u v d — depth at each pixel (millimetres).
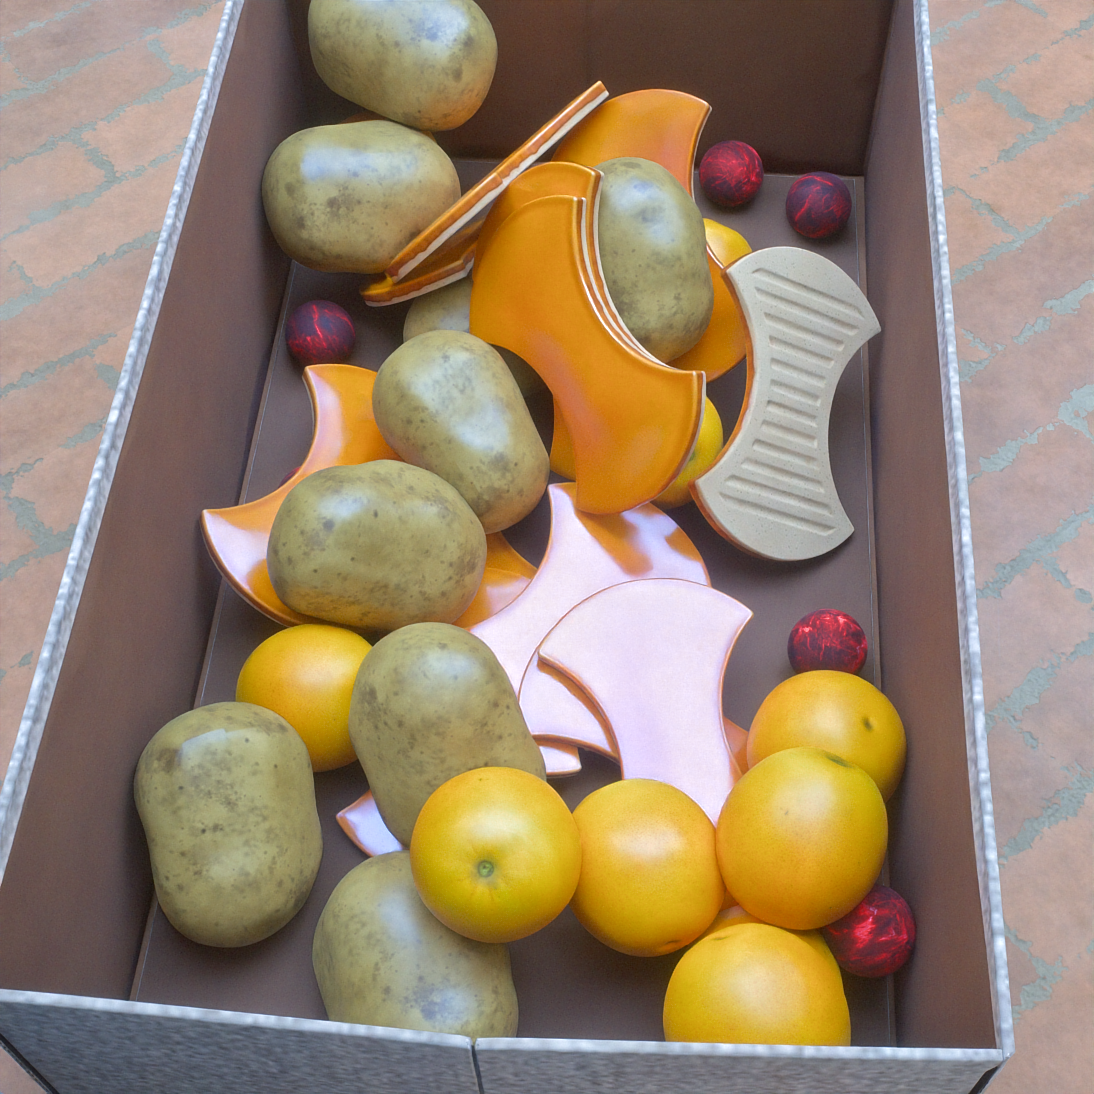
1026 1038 659
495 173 732
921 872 621
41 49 990
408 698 633
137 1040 508
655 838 607
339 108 910
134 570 639
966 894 539
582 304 728
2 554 787
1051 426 831
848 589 773
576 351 734
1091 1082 649
